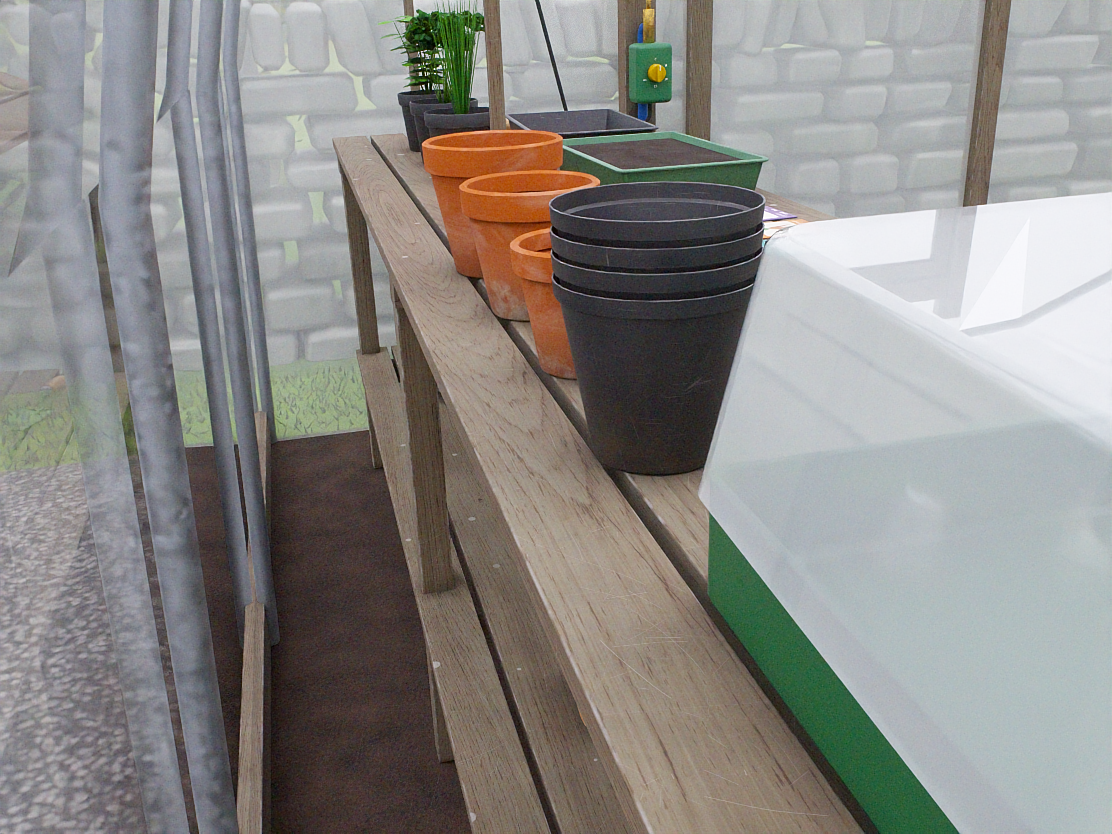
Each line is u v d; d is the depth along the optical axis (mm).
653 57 2476
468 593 1494
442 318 1002
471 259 1126
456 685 1295
